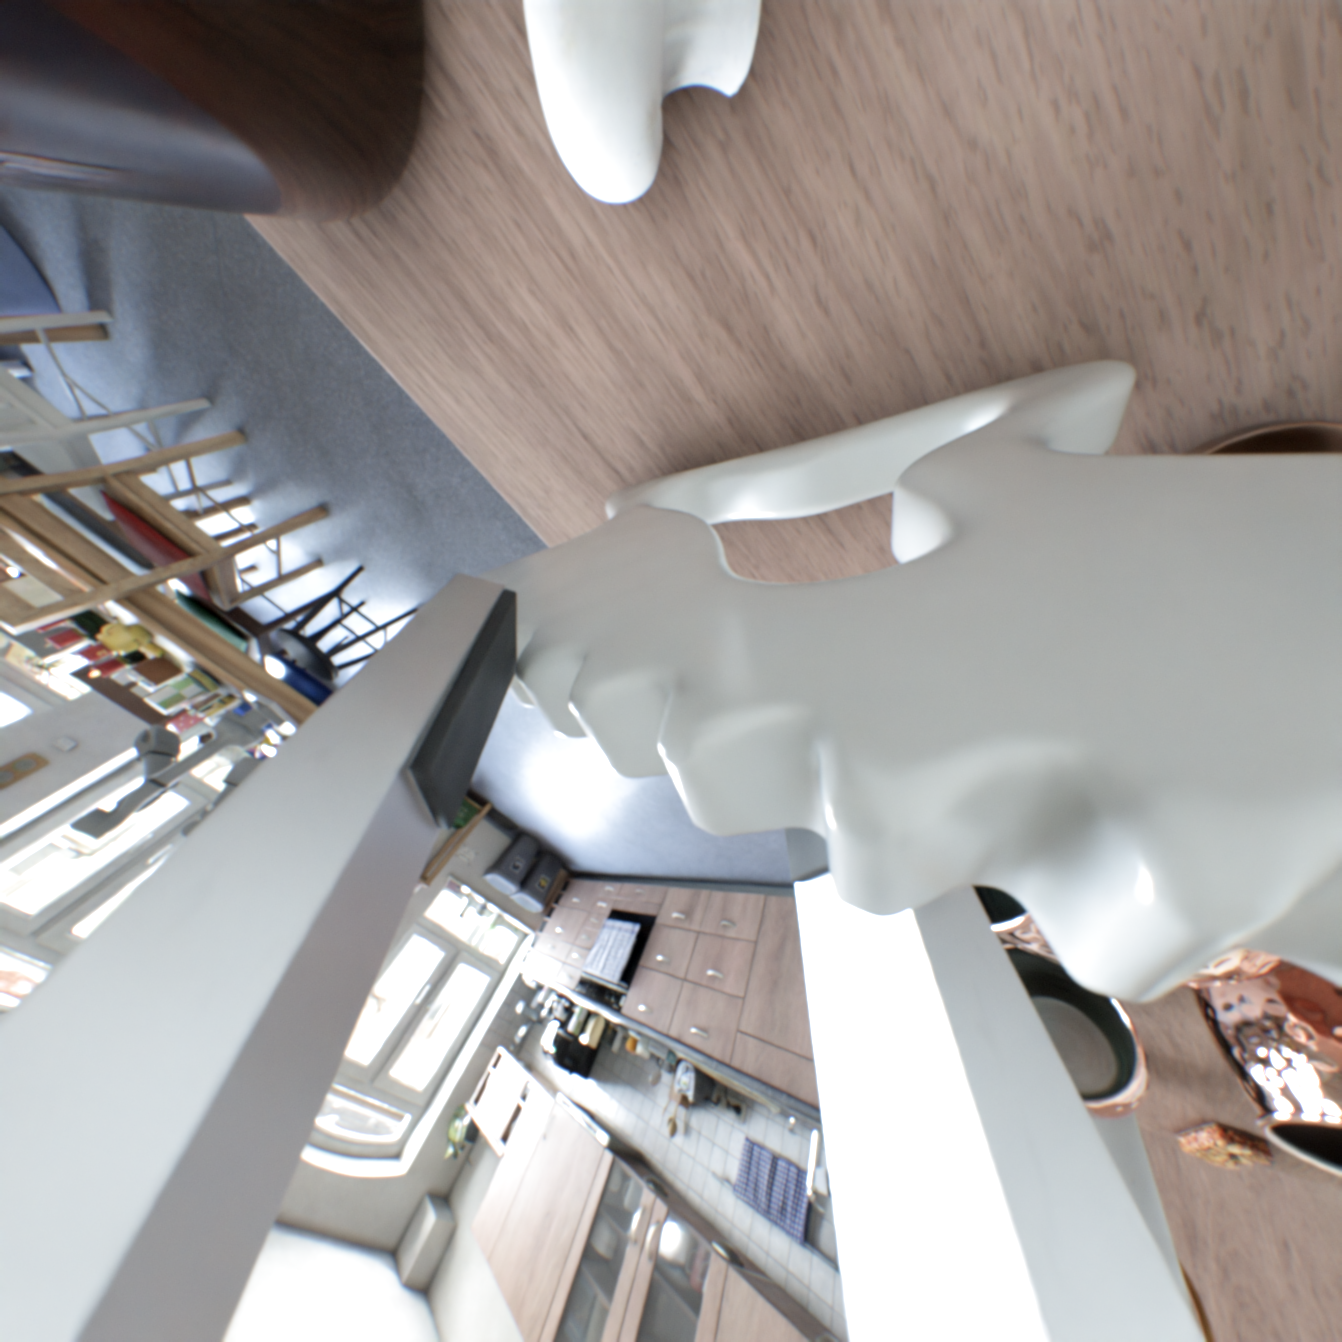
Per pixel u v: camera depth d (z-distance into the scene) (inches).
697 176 4.47
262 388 55.13
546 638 2.75
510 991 144.75
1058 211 3.74
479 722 2.29
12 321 51.20
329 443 57.08
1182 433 4.33
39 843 97.19
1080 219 3.73
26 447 56.44
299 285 43.10
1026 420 3.24
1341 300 3.49
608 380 6.21
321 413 53.93
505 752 108.40
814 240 4.45
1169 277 3.74
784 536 6.74
